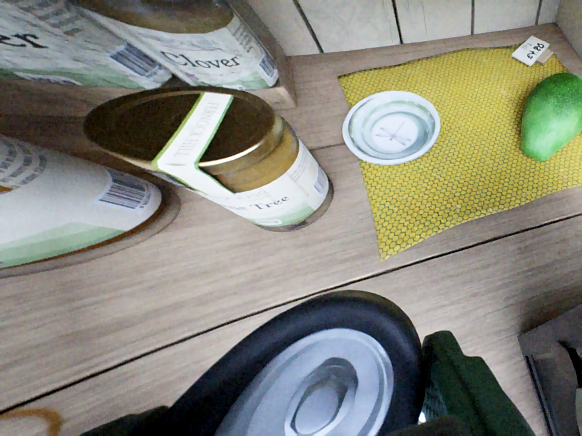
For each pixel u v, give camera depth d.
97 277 0.267
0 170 0.230
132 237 0.279
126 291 0.262
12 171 0.232
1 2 0.285
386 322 0.105
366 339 0.107
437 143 0.345
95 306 0.258
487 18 0.436
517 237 0.300
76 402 0.237
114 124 0.206
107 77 0.314
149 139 0.203
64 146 0.314
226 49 0.304
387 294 0.266
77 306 0.259
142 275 0.266
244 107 0.221
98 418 0.233
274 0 0.351
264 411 0.101
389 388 0.106
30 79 0.310
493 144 0.351
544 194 0.319
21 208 0.236
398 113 0.348
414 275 0.275
